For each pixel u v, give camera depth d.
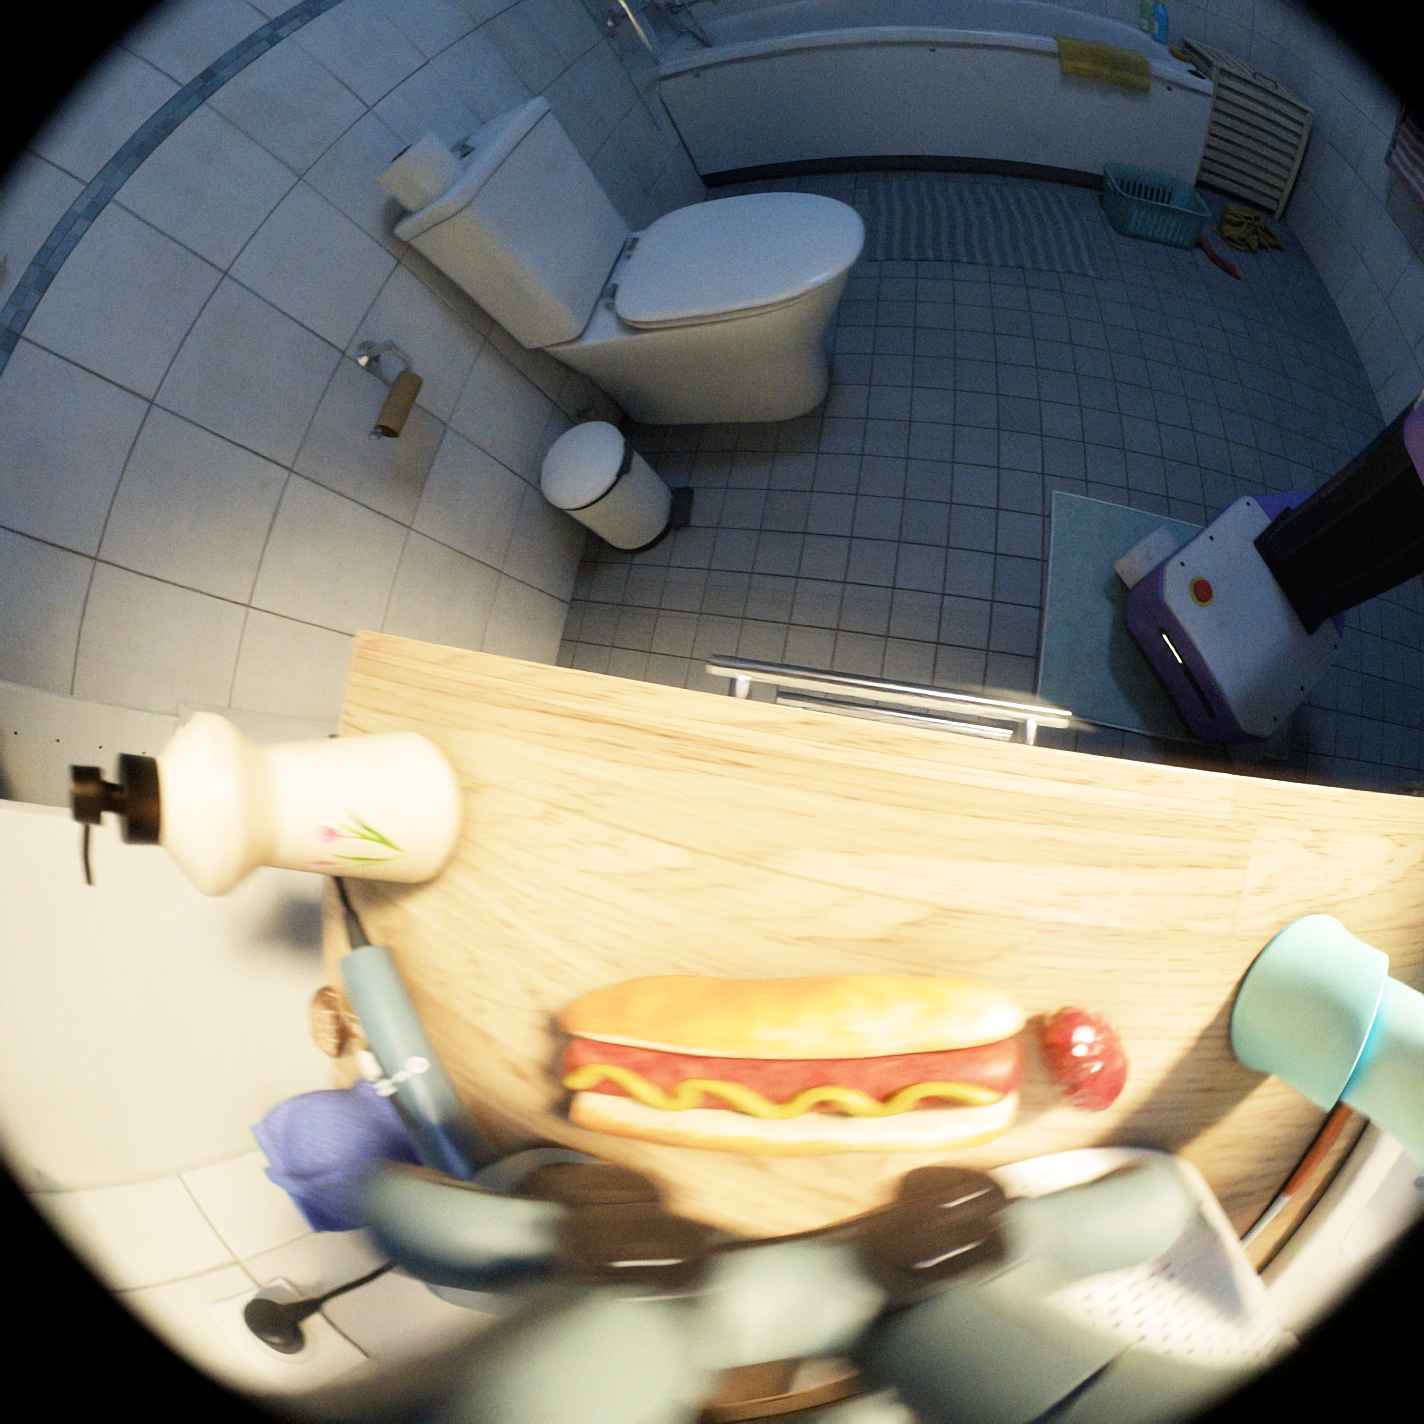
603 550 1.274
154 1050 0.145
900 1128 0.113
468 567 0.953
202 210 0.266
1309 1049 0.066
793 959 0.173
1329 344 0.690
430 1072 0.182
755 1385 0.083
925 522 1.039
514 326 0.835
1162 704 0.820
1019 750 0.162
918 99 0.904
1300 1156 0.067
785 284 0.710
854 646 1.046
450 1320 0.130
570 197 0.714
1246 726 0.564
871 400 1.121
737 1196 0.157
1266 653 0.564
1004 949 0.151
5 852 0.075
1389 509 0.284
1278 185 0.594
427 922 0.227
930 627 1.004
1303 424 0.740
